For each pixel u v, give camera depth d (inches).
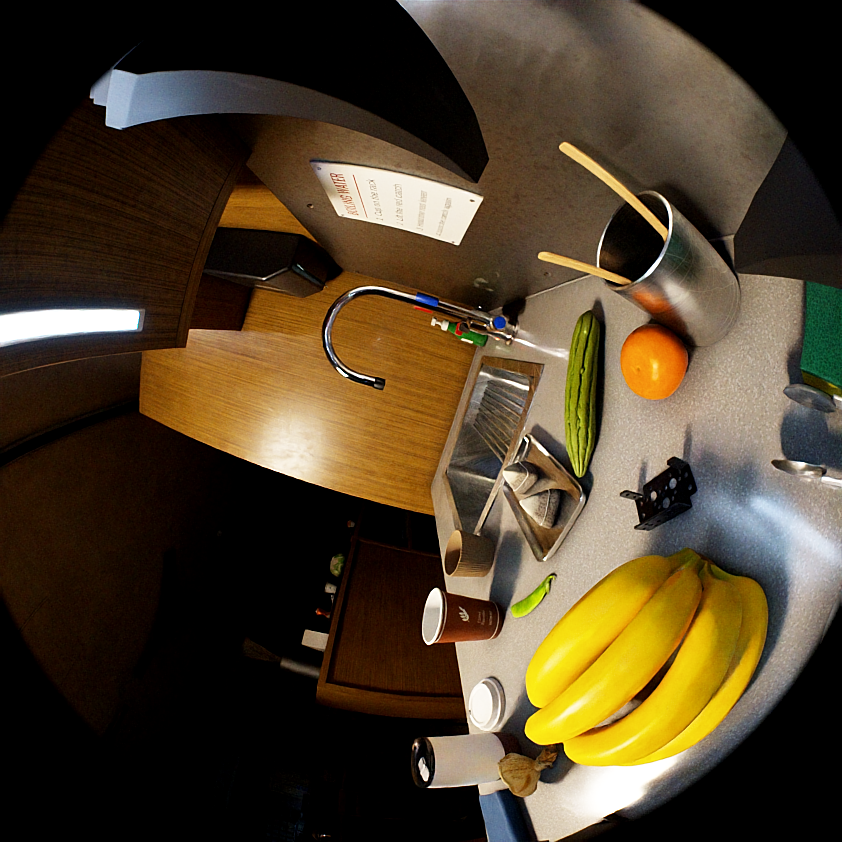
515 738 5.87
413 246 18.25
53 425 22.11
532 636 9.19
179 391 33.92
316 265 25.75
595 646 3.75
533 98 3.61
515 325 22.48
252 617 166.61
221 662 103.34
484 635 11.32
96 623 23.41
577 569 8.69
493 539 16.44
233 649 124.79
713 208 3.53
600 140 4.07
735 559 3.02
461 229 13.10
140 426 54.73
